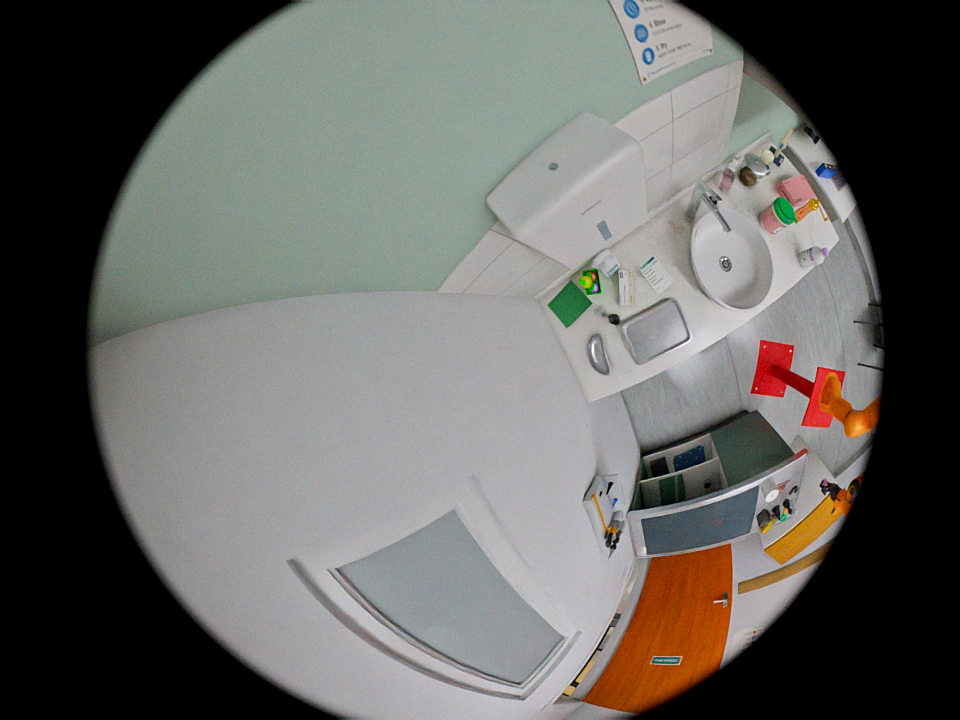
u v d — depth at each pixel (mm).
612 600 346
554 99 129
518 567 341
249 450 144
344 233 260
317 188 155
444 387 475
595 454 785
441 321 561
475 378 548
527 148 232
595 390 883
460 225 384
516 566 341
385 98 85
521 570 338
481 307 706
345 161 145
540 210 262
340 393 314
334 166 142
